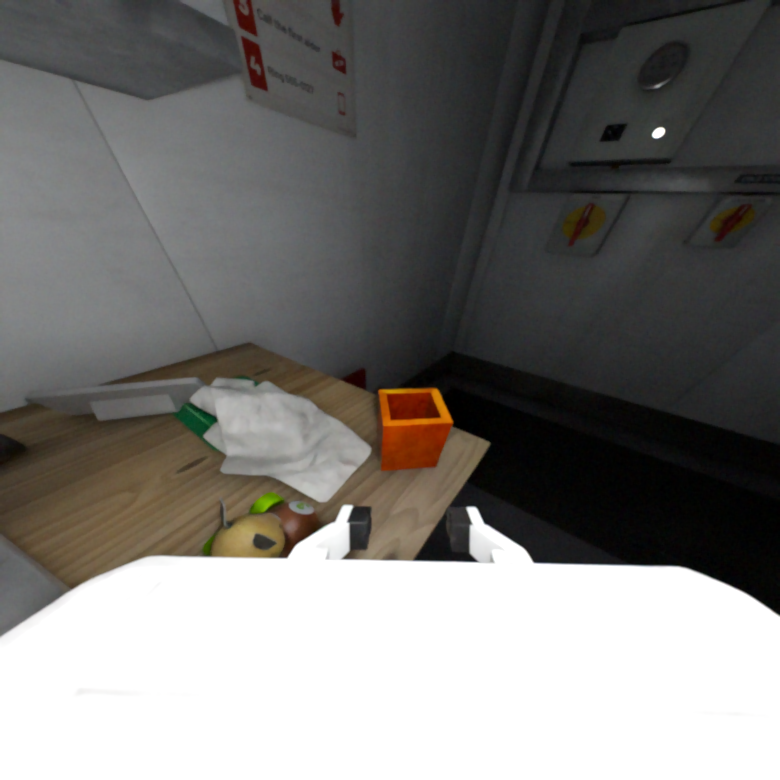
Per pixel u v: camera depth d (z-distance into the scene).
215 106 0.401
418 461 0.323
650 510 1.121
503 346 1.695
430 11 0.581
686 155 0.907
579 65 0.915
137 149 0.364
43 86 0.293
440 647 0.064
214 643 0.065
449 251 1.173
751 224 0.862
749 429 1.264
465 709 0.054
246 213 0.502
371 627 0.068
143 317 0.460
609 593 0.078
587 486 1.209
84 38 0.223
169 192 0.409
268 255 0.573
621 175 0.964
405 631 0.067
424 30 0.592
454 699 0.054
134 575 0.084
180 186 0.415
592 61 0.896
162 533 0.254
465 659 0.061
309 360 0.831
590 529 1.035
